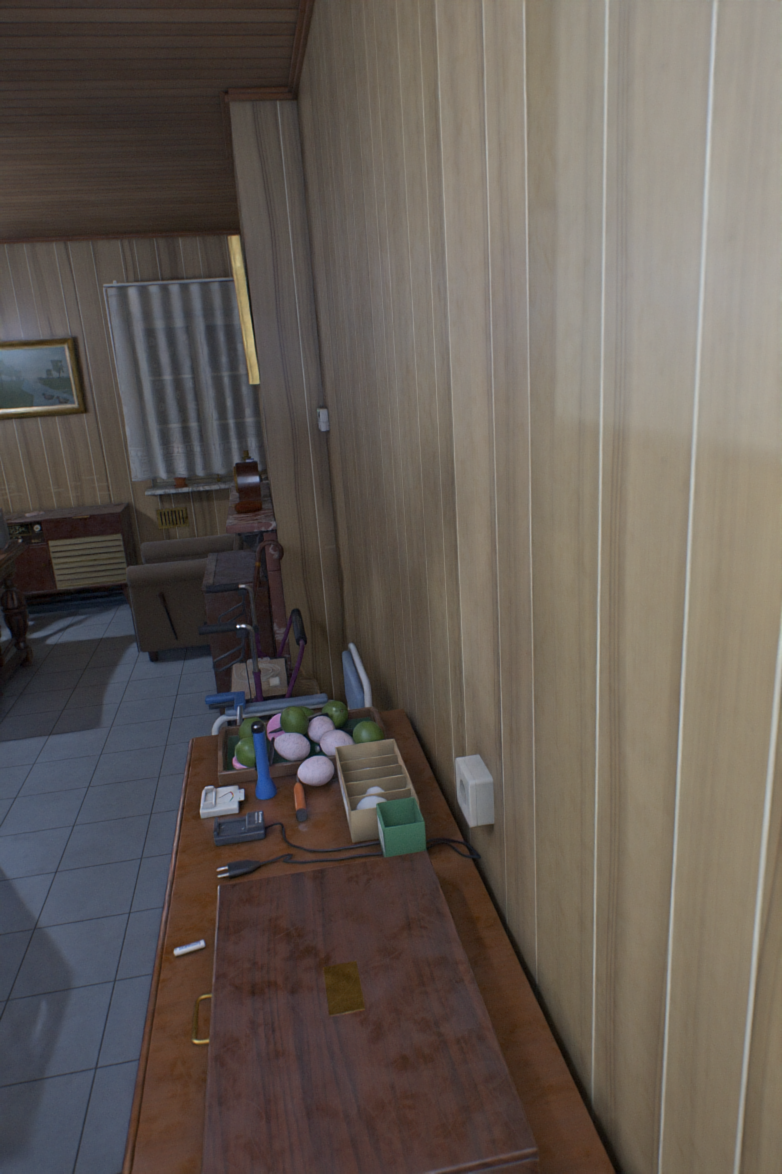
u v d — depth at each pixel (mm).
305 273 3092
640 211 566
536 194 753
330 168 2197
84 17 2212
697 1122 639
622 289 605
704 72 474
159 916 2558
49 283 5635
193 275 5788
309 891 1152
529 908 1055
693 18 478
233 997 967
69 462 5994
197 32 2359
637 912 709
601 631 717
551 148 706
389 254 1500
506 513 959
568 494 758
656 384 571
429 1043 884
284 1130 795
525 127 761
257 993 971
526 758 991
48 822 3147
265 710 2480
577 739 808
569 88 657
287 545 3381
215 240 5750
